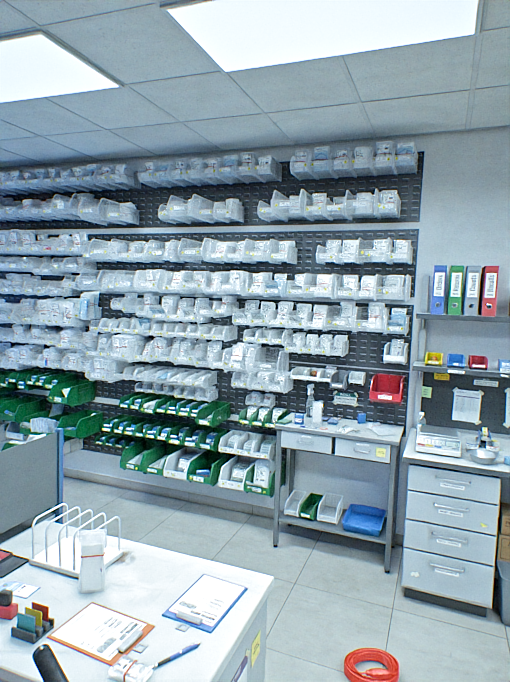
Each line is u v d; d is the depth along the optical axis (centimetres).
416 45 223.8
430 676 243.2
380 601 300.3
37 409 474.4
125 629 134.1
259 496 407.9
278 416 370.3
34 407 470.7
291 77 259.5
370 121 319.7
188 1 194.2
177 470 407.4
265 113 310.6
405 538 295.8
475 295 311.5
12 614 137.4
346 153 339.3
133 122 336.9
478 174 330.7
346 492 380.7
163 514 405.8
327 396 379.7
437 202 341.1
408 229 348.8
